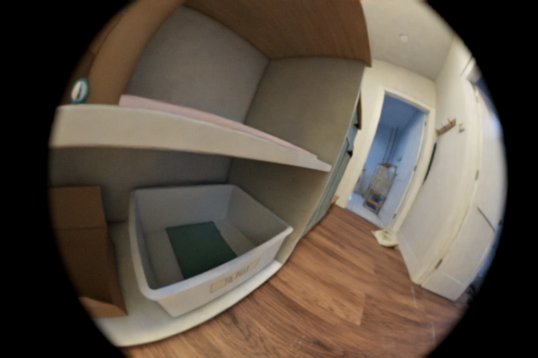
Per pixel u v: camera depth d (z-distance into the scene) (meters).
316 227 1.030
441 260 0.336
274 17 0.188
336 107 0.323
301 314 0.324
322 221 1.174
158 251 0.261
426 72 0.658
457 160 0.398
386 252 0.897
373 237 1.155
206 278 0.157
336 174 0.673
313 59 0.345
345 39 0.198
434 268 0.373
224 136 0.077
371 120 1.543
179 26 0.136
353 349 0.146
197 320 0.152
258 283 0.331
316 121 0.361
